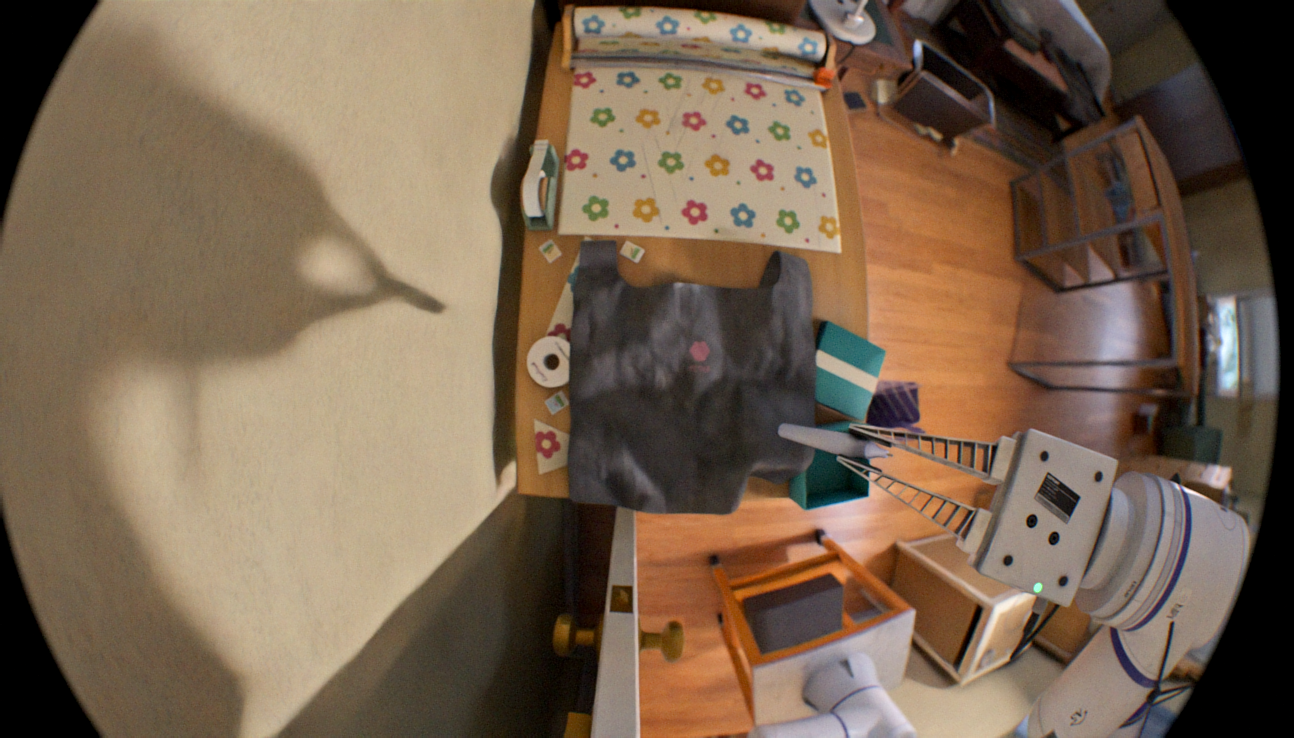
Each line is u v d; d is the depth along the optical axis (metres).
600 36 0.533
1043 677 0.537
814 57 0.524
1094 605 0.086
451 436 0.419
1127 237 1.098
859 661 0.670
